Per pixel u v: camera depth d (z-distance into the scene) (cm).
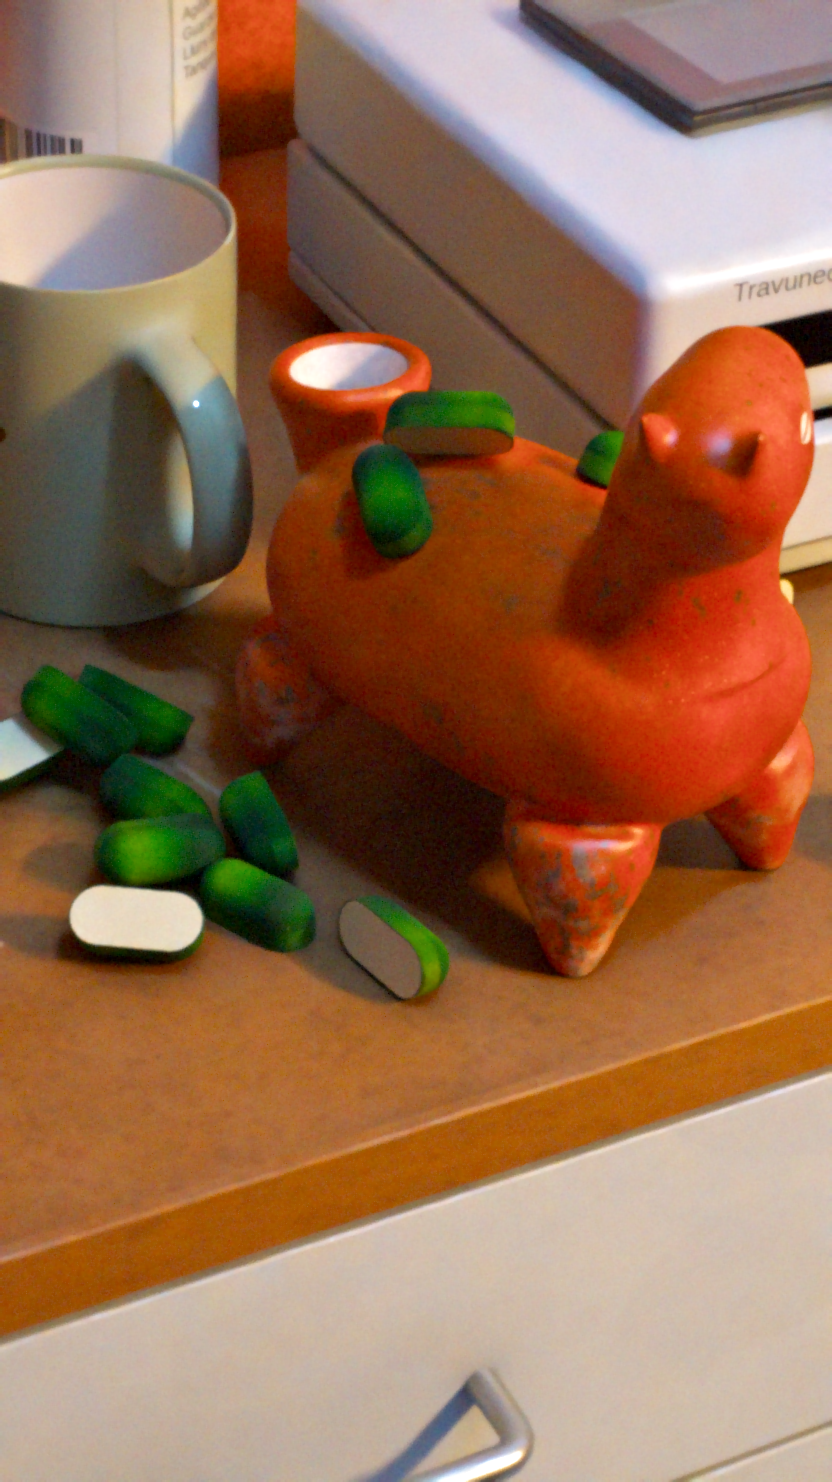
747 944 95.1
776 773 94.4
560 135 108.7
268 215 132.3
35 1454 88.2
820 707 105.0
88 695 99.2
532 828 91.4
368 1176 88.4
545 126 109.2
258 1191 86.8
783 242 103.0
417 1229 90.5
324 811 99.8
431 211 113.0
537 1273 93.9
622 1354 97.7
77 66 116.6
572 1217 93.2
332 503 95.8
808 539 108.3
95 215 109.3
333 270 121.7
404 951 91.9
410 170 113.7
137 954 93.0
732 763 90.9
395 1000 92.6
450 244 112.2
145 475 104.6
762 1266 98.5
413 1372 93.7
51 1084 89.3
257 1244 87.8
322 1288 90.0
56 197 108.7
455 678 91.1
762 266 102.4
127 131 118.3
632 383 103.1
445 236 112.4
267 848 95.8
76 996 92.4
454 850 98.4
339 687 95.8
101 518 105.0
